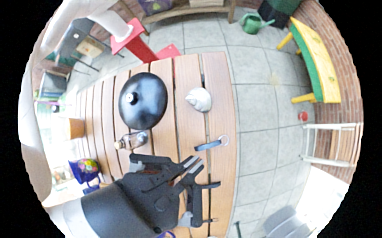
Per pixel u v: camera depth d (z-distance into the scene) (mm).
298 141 808
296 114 819
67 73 1484
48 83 755
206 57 250
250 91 913
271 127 876
